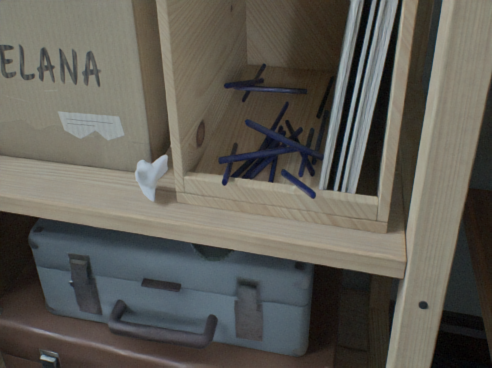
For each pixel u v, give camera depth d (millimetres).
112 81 558
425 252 468
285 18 773
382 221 503
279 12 772
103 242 687
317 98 721
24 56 571
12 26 558
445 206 442
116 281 703
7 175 614
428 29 741
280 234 514
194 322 706
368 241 502
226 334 703
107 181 598
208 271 657
